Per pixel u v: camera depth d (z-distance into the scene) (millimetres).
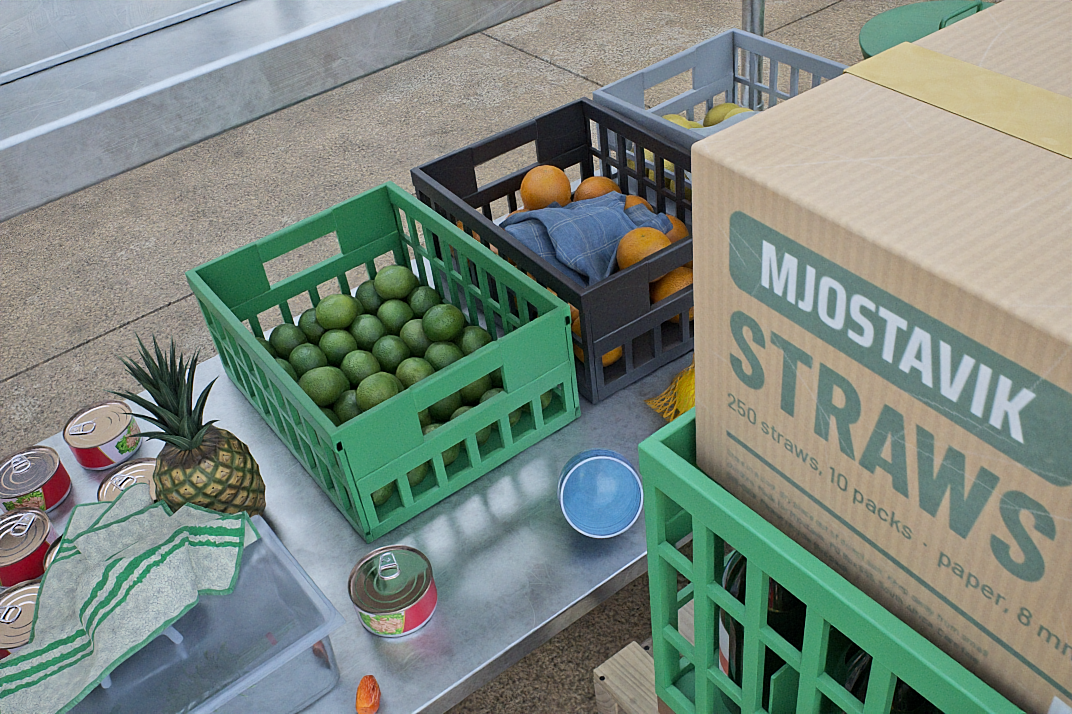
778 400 521
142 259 2132
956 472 433
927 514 462
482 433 1183
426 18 603
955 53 531
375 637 1035
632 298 1206
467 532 1129
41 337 1955
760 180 458
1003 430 400
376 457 1074
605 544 1094
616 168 1537
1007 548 427
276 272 2034
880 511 490
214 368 1407
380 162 2337
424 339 1322
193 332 1910
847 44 2540
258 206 2246
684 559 643
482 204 1515
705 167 487
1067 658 425
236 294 1337
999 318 377
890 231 415
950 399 417
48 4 631
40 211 2347
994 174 439
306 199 2246
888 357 437
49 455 1246
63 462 1293
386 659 1013
